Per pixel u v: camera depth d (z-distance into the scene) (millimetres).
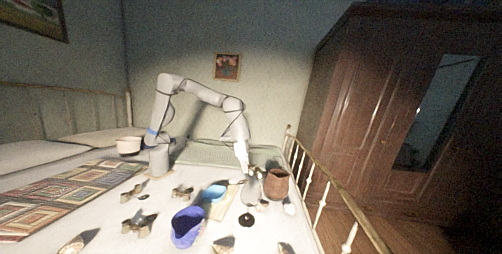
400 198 1066
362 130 966
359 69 875
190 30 1434
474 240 1103
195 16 1398
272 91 1512
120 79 1543
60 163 820
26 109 970
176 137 1602
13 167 670
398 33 815
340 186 454
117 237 426
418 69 846
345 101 929
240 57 1439
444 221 1089
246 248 428
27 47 931
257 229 497
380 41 829
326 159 1042
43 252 370
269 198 659
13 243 385
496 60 803
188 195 605
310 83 1378
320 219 1177
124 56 1542
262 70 1468
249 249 426
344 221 1178
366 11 799
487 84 834
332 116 967
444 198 1037
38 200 519
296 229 512
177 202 593
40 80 1008
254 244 442
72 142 1056
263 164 1023
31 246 382
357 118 949
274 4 1315
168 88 541
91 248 390
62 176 671
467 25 774
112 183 659
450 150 946
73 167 791
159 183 716
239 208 591
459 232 1144
